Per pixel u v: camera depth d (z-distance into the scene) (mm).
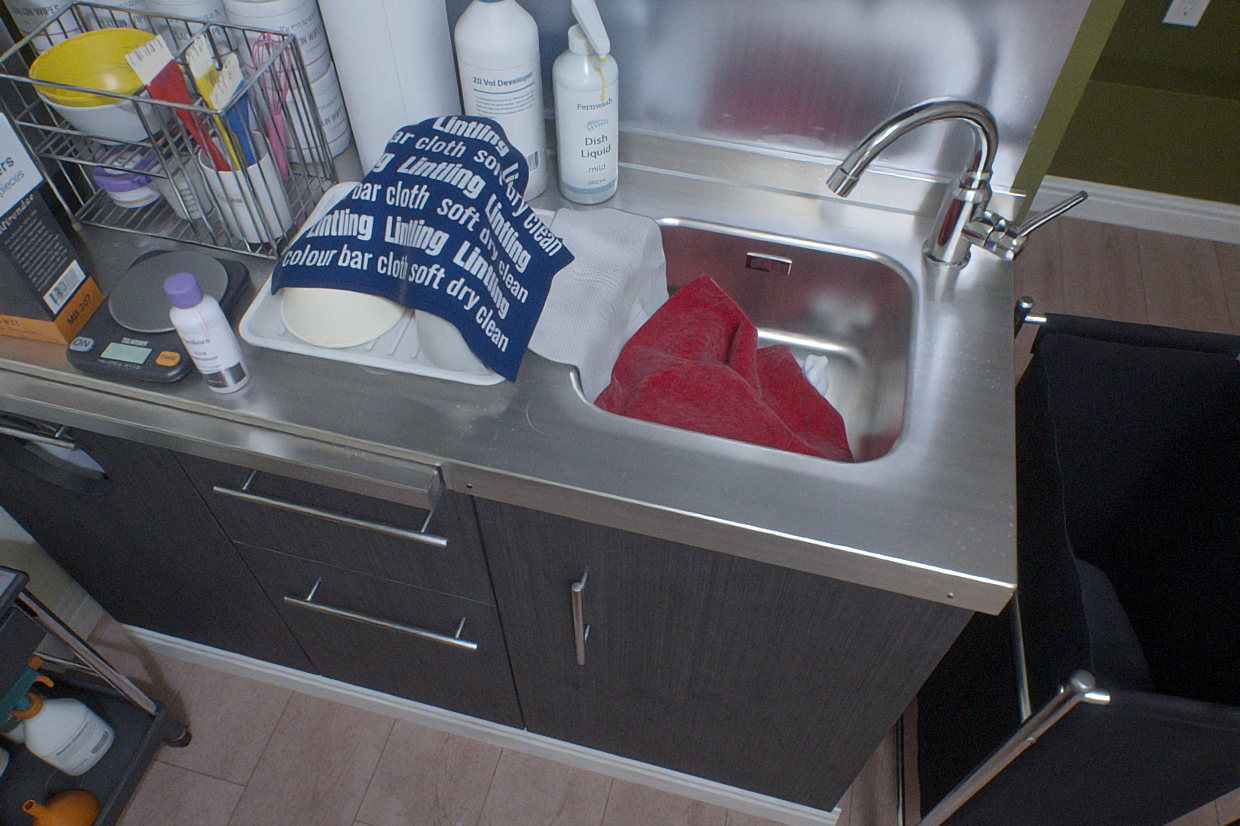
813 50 933
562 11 970
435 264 817
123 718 1448
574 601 946
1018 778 1046
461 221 828
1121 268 2305
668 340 1072
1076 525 1400
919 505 796
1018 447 1124
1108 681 1127
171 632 1534
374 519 1001
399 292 850
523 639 1160
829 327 1090
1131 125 2211
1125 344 1104
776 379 1067
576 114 951
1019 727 902
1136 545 1282
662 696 1190
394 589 1140
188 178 933
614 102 959
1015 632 959
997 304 951
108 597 1472
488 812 1483
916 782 1519
